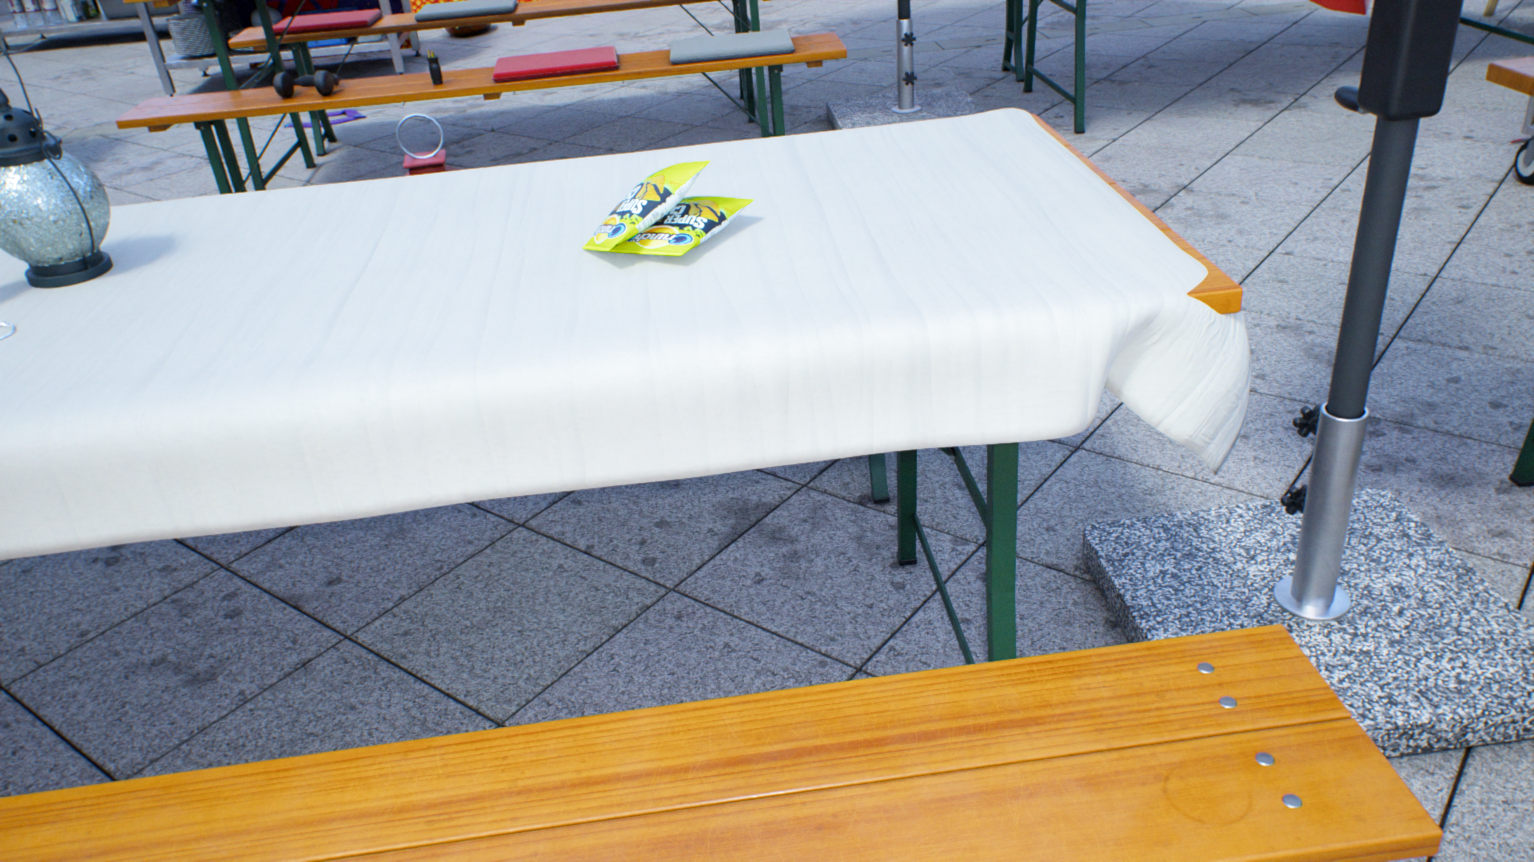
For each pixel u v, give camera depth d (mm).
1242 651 1152
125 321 1329
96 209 1428
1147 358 1201
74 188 1402
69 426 1105
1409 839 952
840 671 1881
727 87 5363
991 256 1298
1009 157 1597
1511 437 2324
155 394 1135
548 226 1502
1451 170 3661
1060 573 2058
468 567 2215
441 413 1125
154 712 1929
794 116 4838
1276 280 3057
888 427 1185
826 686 1154
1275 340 2763
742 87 4974
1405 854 959
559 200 1591
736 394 1148
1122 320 1151
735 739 1101
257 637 2080
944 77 5207
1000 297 1186
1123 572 1939
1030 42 4752
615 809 1038
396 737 1832
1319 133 4088
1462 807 1562
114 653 2074
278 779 1103
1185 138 4163
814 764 1066
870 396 1170
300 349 1221
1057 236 1334
